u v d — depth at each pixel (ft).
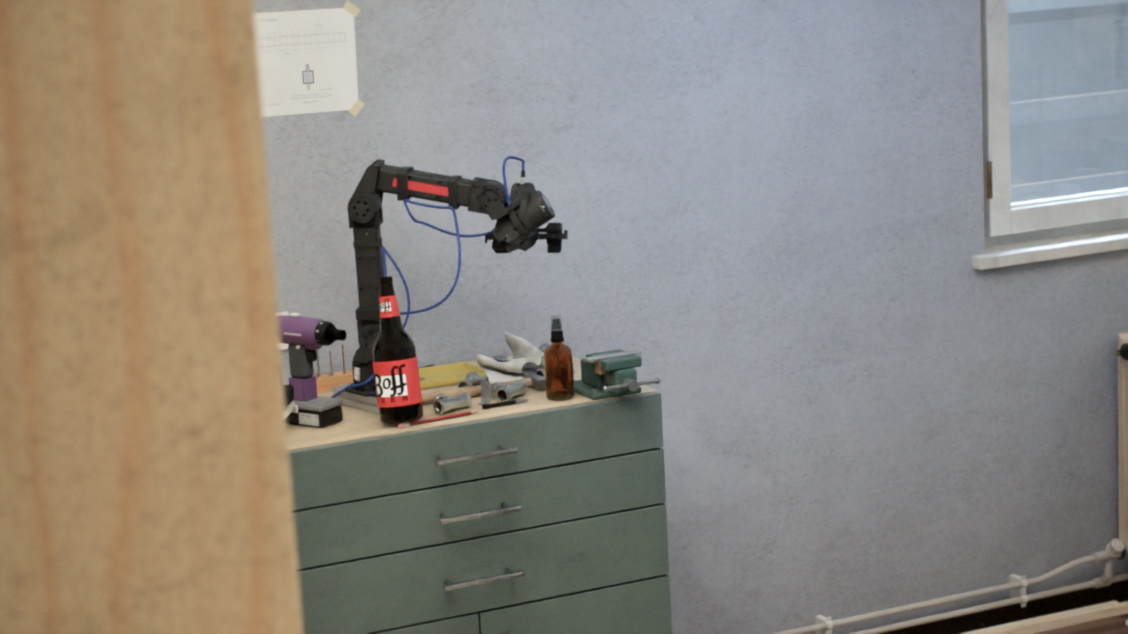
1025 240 18.880
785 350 17.772
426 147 16.249
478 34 16.285
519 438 14.954
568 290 16.898
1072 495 19.182
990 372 18.631
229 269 2.250
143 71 2.183
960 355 18.479
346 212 16.070
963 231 18.306
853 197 17.820
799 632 18.021
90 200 2.181
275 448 2.299
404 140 16.171
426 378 16.071
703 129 17.169
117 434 2.227
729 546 17.830
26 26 2.130
